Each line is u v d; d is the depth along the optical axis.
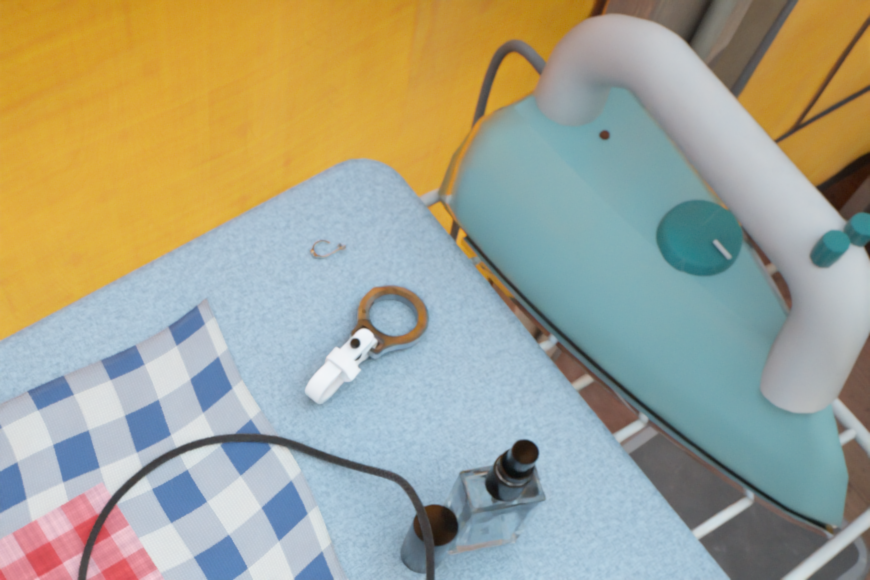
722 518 0.563
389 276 0.586
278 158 0.772
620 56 0.491
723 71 1.081
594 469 0.550
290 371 0.566
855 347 0.475
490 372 0.567
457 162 0.580
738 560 1.237
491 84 0.618
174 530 0.536
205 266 0.586
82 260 0.753
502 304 0.583
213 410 0.557
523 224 0.563
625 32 0.490
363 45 0.727
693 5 0.732
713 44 0.759
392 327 0.575
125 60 0.612
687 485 1.267
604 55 0.499
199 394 0.559
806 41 1.145
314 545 0.533
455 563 0.533
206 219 0.786
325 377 0.542
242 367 0.567
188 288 0.582
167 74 0.638
